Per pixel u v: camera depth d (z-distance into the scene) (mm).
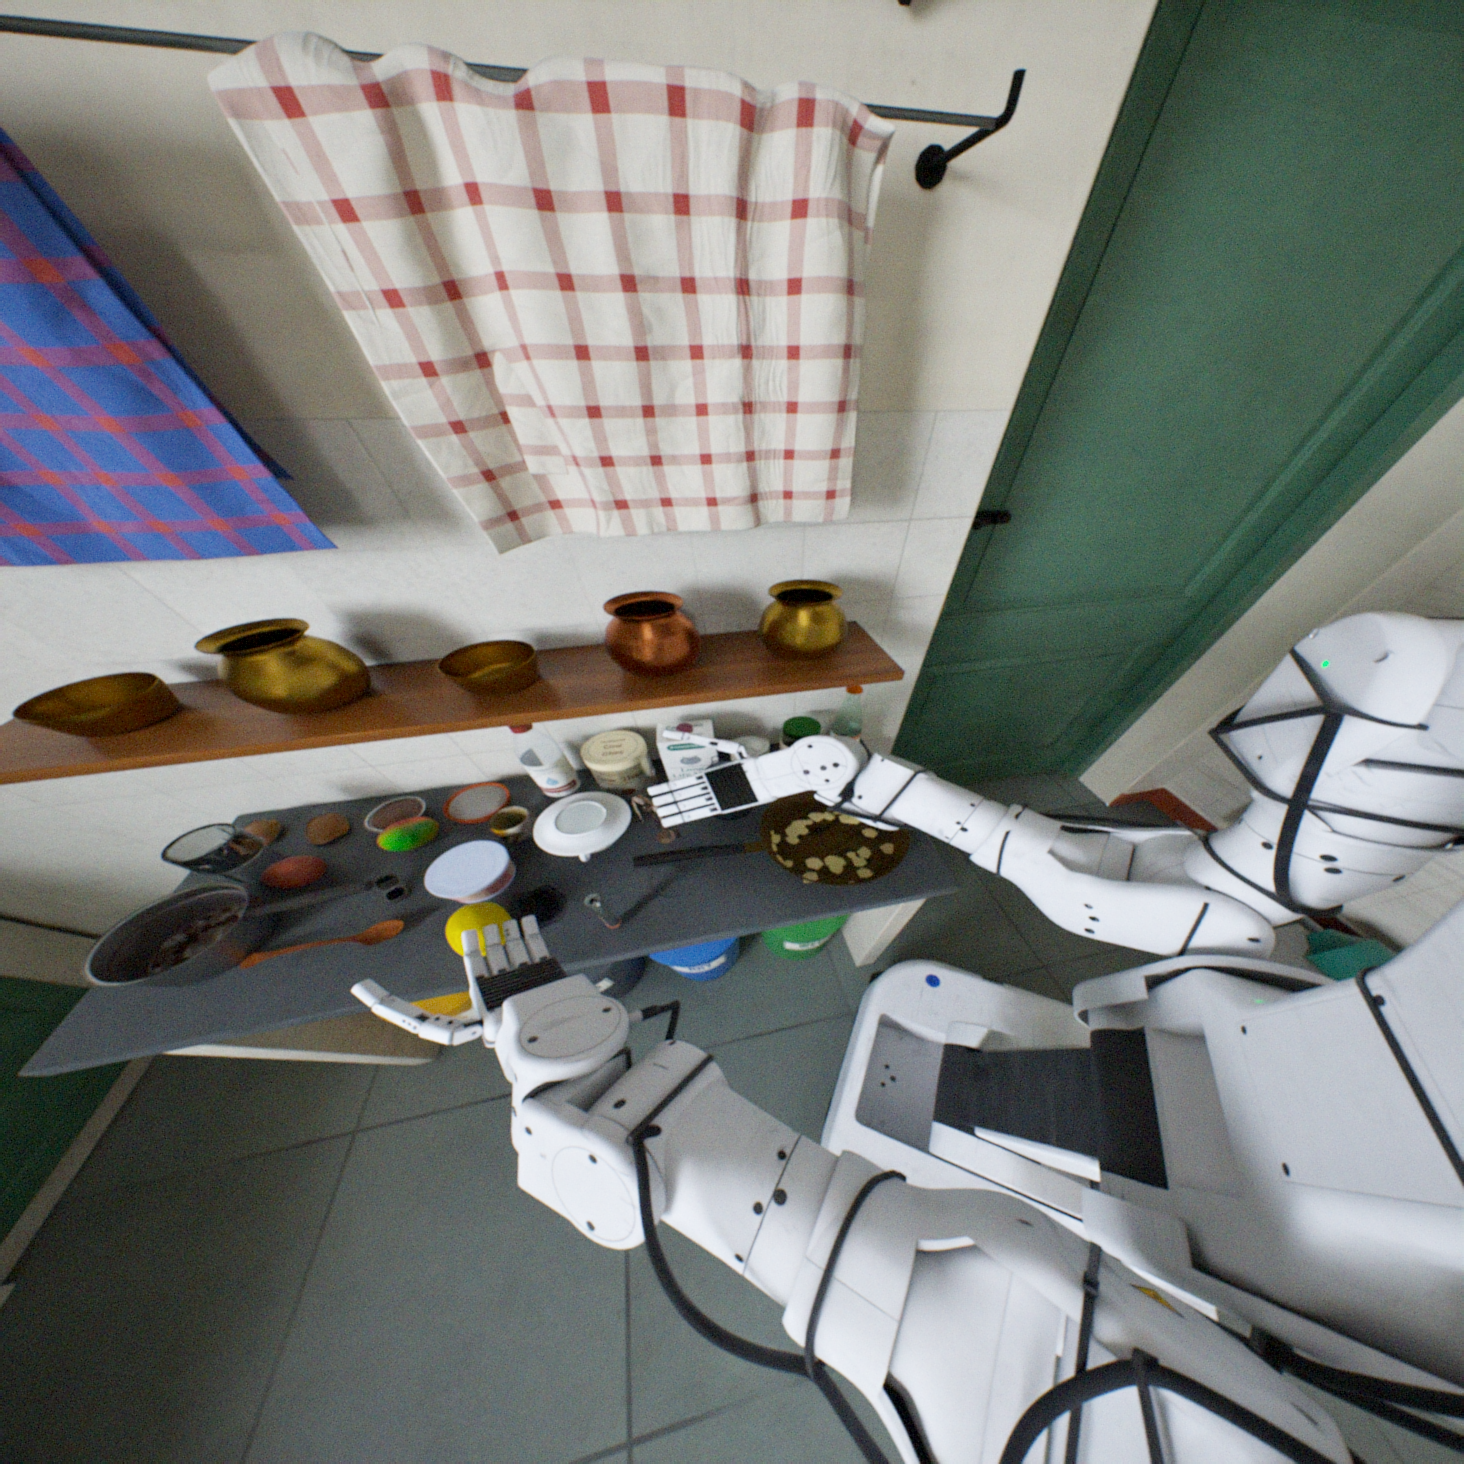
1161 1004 367
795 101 290
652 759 959
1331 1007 228
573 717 574
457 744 809
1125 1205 313
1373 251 674
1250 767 321
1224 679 1300
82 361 308
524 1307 819
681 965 986
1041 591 1081
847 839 785
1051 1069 489
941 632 1119
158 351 320
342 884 719
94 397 324
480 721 547
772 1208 261
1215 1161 300
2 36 272
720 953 1007
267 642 540
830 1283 236
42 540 388
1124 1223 309
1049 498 889
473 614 622
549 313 331
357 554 534
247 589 540
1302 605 1106
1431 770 261
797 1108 1042
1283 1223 224
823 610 586
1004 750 1676
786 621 587
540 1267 856
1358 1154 199
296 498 480
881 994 930
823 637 596
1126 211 585
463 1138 1000
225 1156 977
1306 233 641
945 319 472
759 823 817
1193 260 639
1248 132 551
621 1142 275
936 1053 967
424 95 264
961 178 396
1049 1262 224
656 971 1280
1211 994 314
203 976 595
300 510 412
